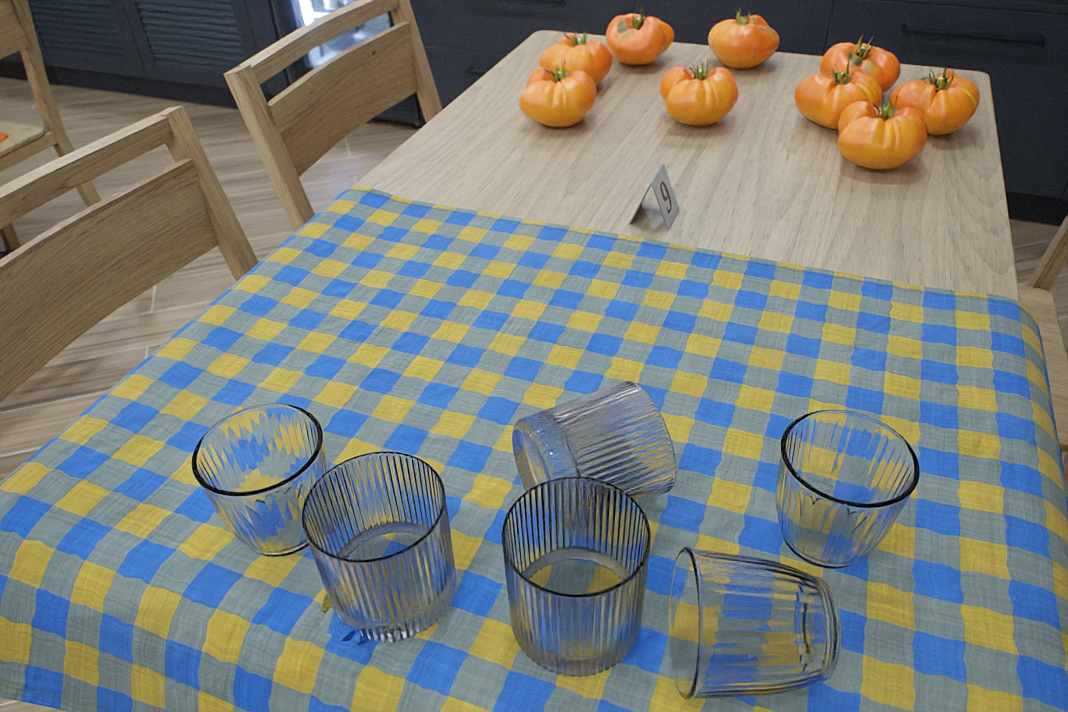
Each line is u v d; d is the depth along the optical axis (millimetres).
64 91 3376
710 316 757
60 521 577
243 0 2782
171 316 2076
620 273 819
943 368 688
